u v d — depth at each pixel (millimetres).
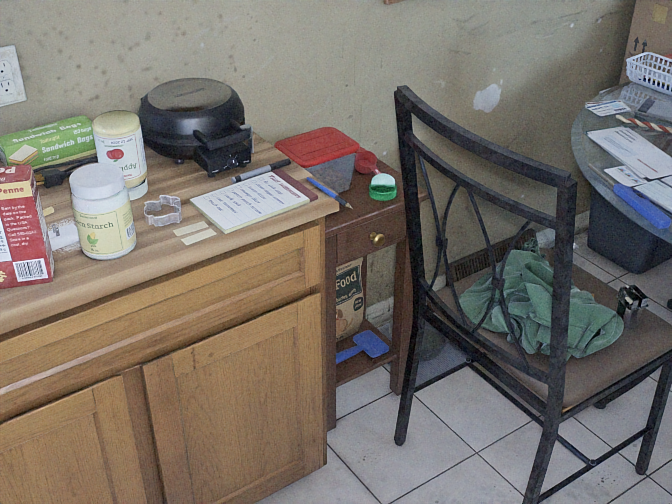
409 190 1778
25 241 1307
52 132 1659
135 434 1630
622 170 1931
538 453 1781
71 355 1435
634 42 2622
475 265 2765
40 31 1624
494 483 2133
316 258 1657
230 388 1702
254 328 1650
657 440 2253
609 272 2883
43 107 1699
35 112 1695
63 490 1571
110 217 1365
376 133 2267
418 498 2095
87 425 1530
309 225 1616
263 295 1621
